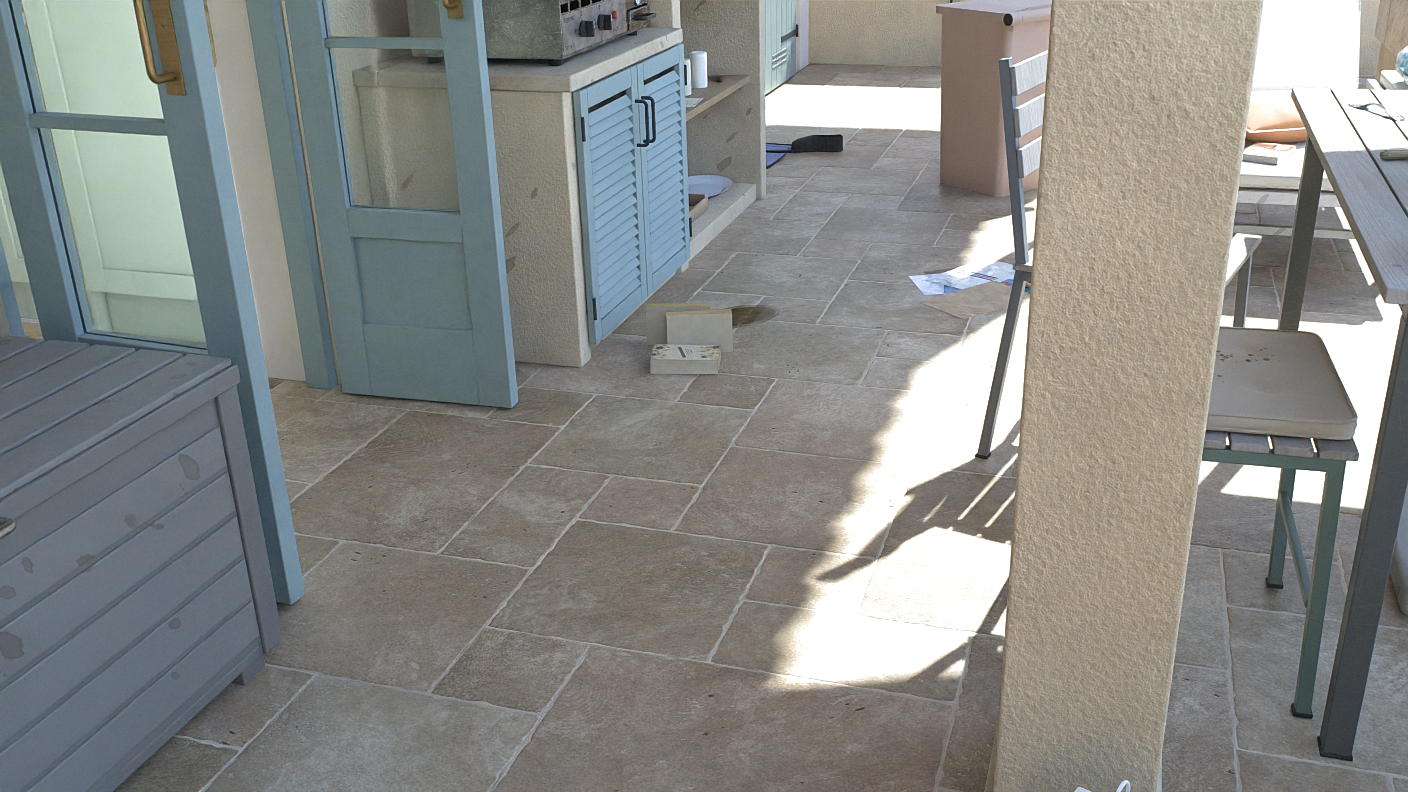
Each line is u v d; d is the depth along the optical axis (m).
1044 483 1.536
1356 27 4.733
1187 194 1.361
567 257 3.342
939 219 4.668
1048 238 1.424
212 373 1.987
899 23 7.638
